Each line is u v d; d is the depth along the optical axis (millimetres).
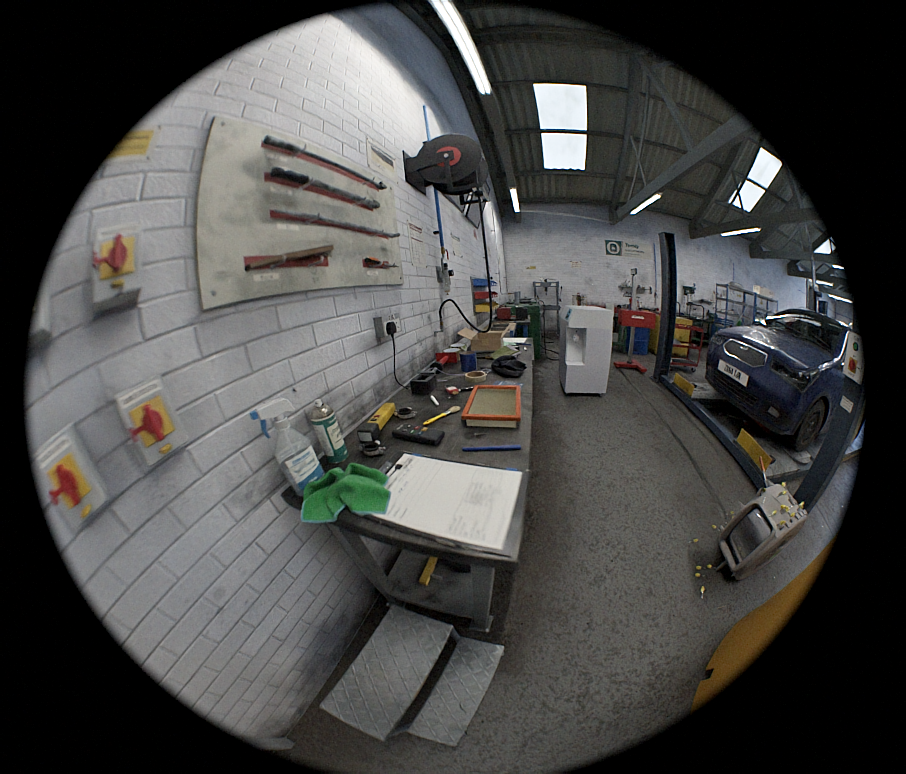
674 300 2396
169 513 244
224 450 397
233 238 339
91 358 113
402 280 1074
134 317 189
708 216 3114
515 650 609
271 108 225
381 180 789
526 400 876
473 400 840
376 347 959
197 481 324
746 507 512
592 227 5092
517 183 4697
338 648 584
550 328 6798
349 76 347
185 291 282
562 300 6335
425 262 1334
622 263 5246
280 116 269
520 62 1126
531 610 789
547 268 6076
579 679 389
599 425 2154
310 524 622
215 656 160
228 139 189
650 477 1392
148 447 199
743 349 1246
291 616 454
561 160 3575
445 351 1499
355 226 672
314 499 470
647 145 2132
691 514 969
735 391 1362
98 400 132
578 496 1418
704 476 1190
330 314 704
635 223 4537
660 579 699
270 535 480
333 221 577
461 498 477
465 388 1005
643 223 4433
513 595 885
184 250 251
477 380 1085
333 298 706
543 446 1996
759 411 1028
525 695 383
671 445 1638
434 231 1407
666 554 815
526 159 3789
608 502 1306
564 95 1698
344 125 499
